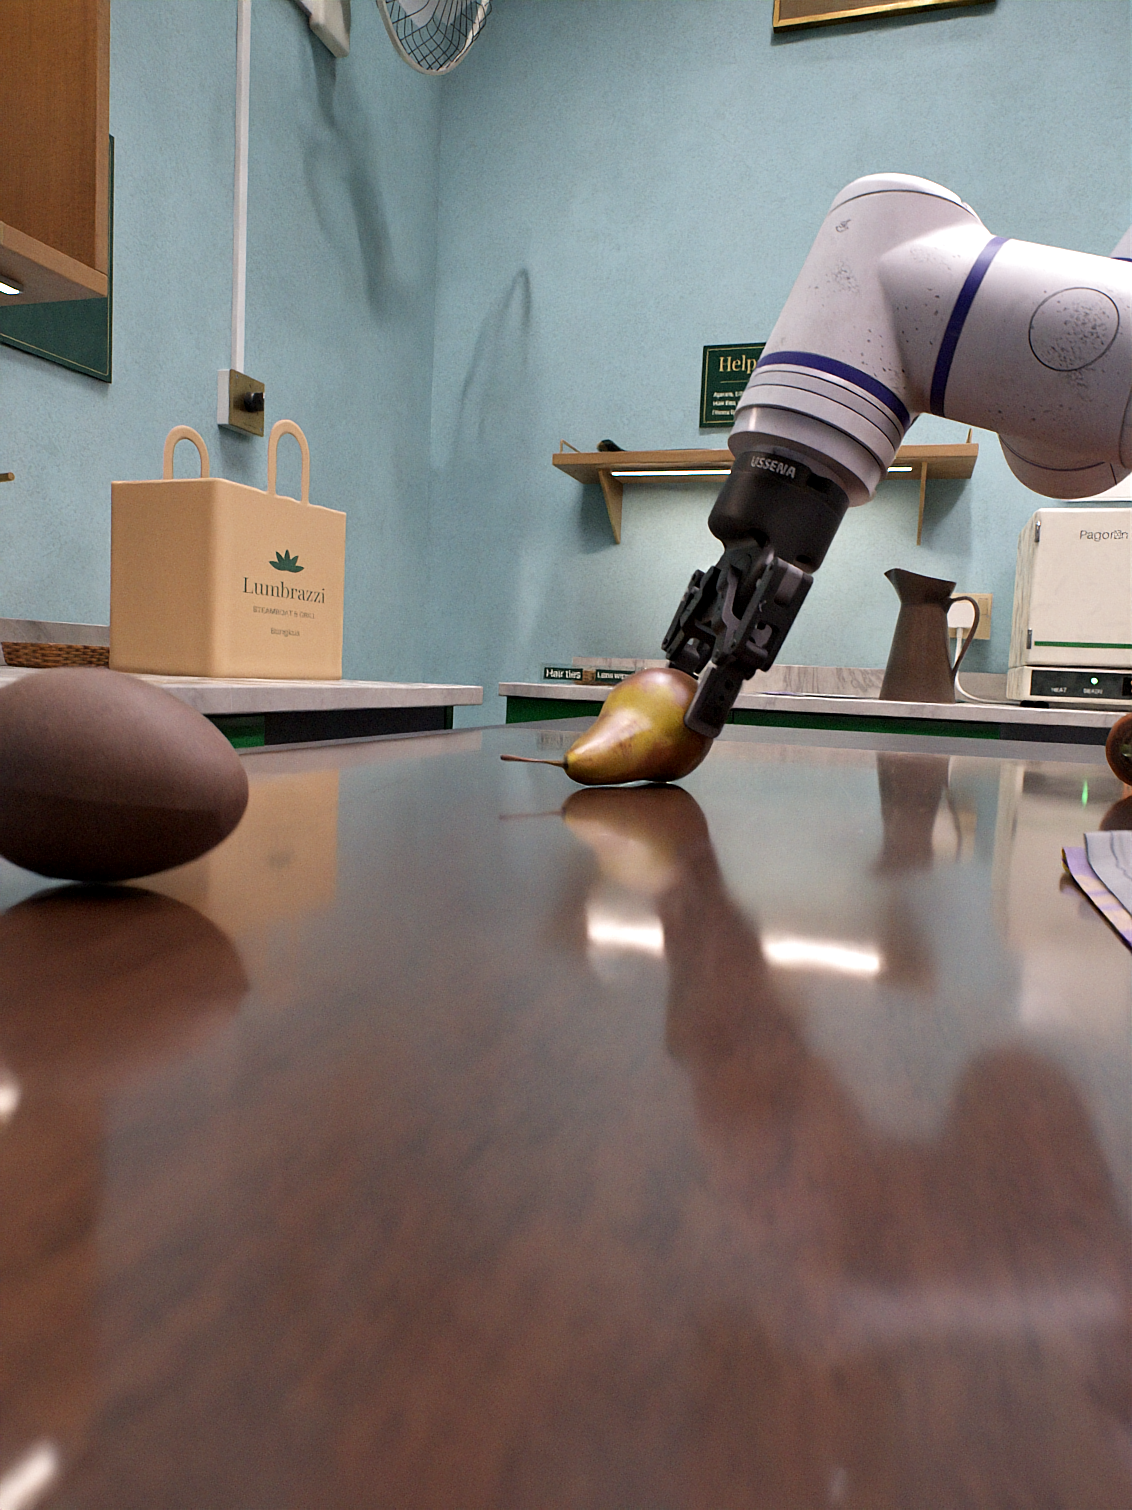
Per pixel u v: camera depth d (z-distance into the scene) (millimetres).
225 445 1707
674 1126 149
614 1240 118
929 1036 193
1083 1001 220
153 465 1551
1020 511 2037
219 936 240
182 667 1146
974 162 2025
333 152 1951
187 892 283
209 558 1124
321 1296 106
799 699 1744
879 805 567
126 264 1472
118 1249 112
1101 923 296
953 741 1361
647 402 2252
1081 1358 101
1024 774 832
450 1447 86
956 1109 160
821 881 340
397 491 2278
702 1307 107
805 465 602
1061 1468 87
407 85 2200
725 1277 112
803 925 277
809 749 1027
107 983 202
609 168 2246
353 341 2063
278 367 1832
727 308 2187
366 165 2066
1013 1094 167
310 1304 104
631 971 227
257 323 1767
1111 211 1957
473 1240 117
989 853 416
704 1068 172
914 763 899
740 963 237
